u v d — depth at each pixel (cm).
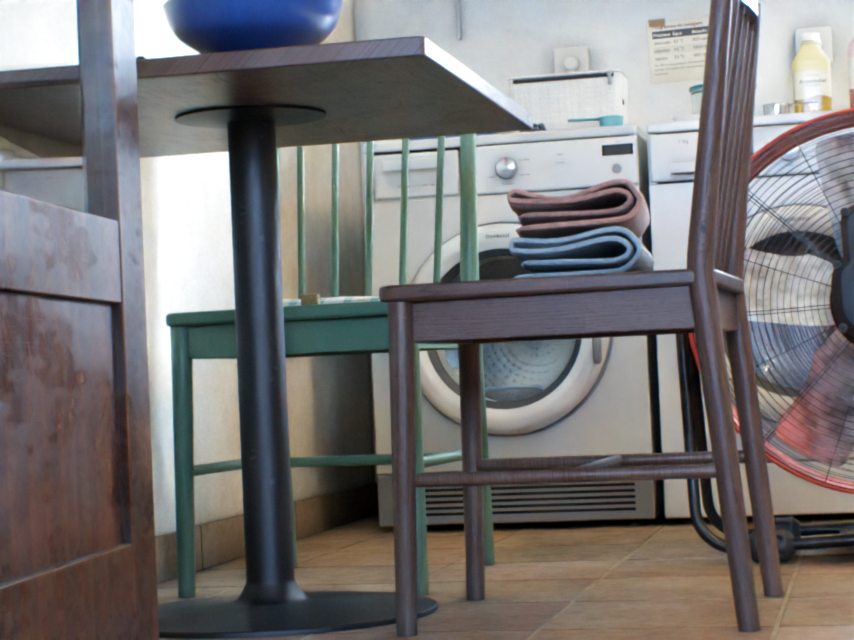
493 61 487.6
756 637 238.7
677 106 477.4
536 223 264.7
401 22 493.0
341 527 450.3
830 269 340.2
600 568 330.5
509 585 310.2
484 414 342.9
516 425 416.1
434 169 425.3
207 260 375.2
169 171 357.0
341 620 266.0
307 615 269.9
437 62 246.8
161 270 350.4
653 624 255.1
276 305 283.1
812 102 426.6
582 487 417.4
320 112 283.0
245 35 251.8
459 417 419.0
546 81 440.4
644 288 248.3
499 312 253.0
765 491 280.3
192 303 365.6
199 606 283.8
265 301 282.1
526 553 364.2
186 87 256.6
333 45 242.1
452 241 420.7
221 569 359.5
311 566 357.5
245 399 282.3
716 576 309.8
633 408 415.2
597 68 481.9
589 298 250.1
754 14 265.1
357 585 320.6
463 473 254.1
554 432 418.8
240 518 383.6
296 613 271.5
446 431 423.9
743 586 244.0
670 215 414.8
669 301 247.5
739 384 281.2
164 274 351.8
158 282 348.6
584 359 412.9
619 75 437.8
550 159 419.8
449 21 490.3
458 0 488.3
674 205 414.7
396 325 255.1
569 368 415.0
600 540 385.0
